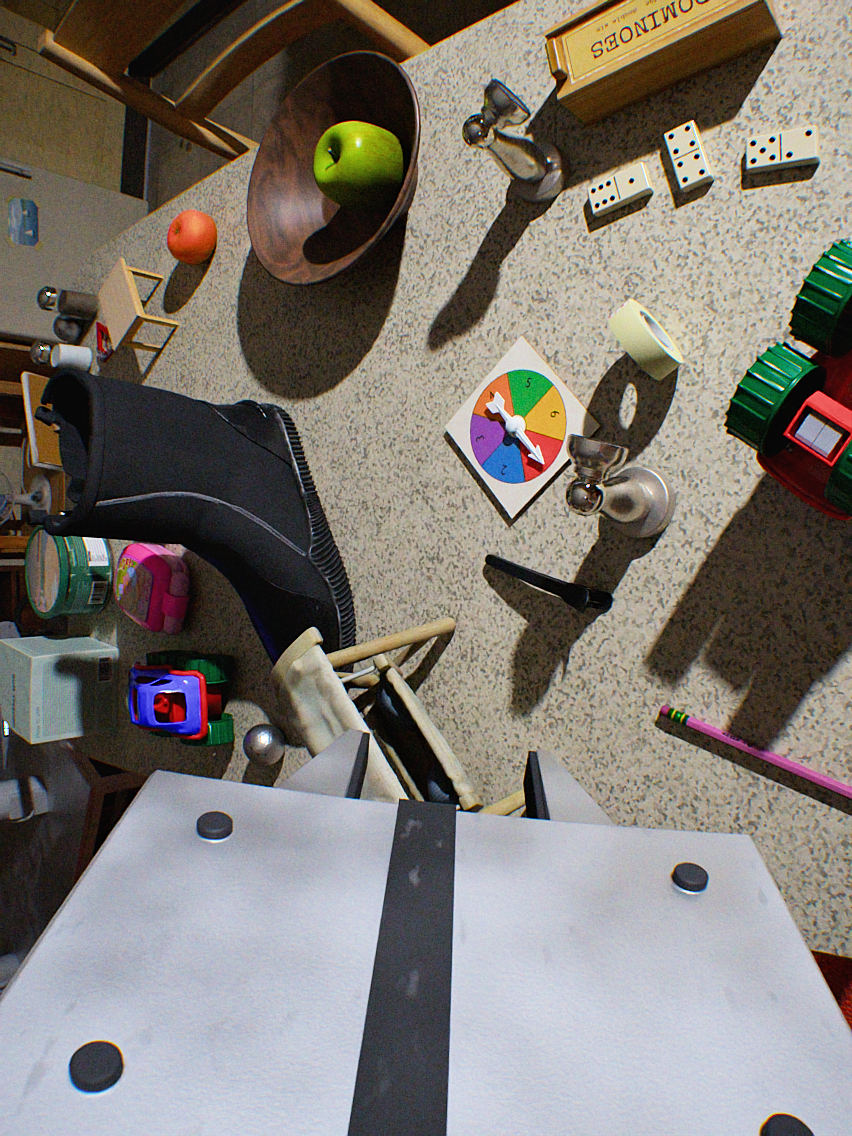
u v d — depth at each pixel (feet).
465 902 0.372
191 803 0.425
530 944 0.346
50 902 5.726
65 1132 0.229
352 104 2.177
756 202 1.541
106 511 1.911
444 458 2.107
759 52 1.511
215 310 2.797
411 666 2.191
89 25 3.045
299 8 2.994
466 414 2.038
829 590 1.473
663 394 1.701
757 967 0.337
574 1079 0.273
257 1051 0.273
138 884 0.355
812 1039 0.295
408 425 2.189
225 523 2.176
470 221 2.038
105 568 3.251
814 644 1.493
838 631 1.462
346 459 2.350
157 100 3.516
